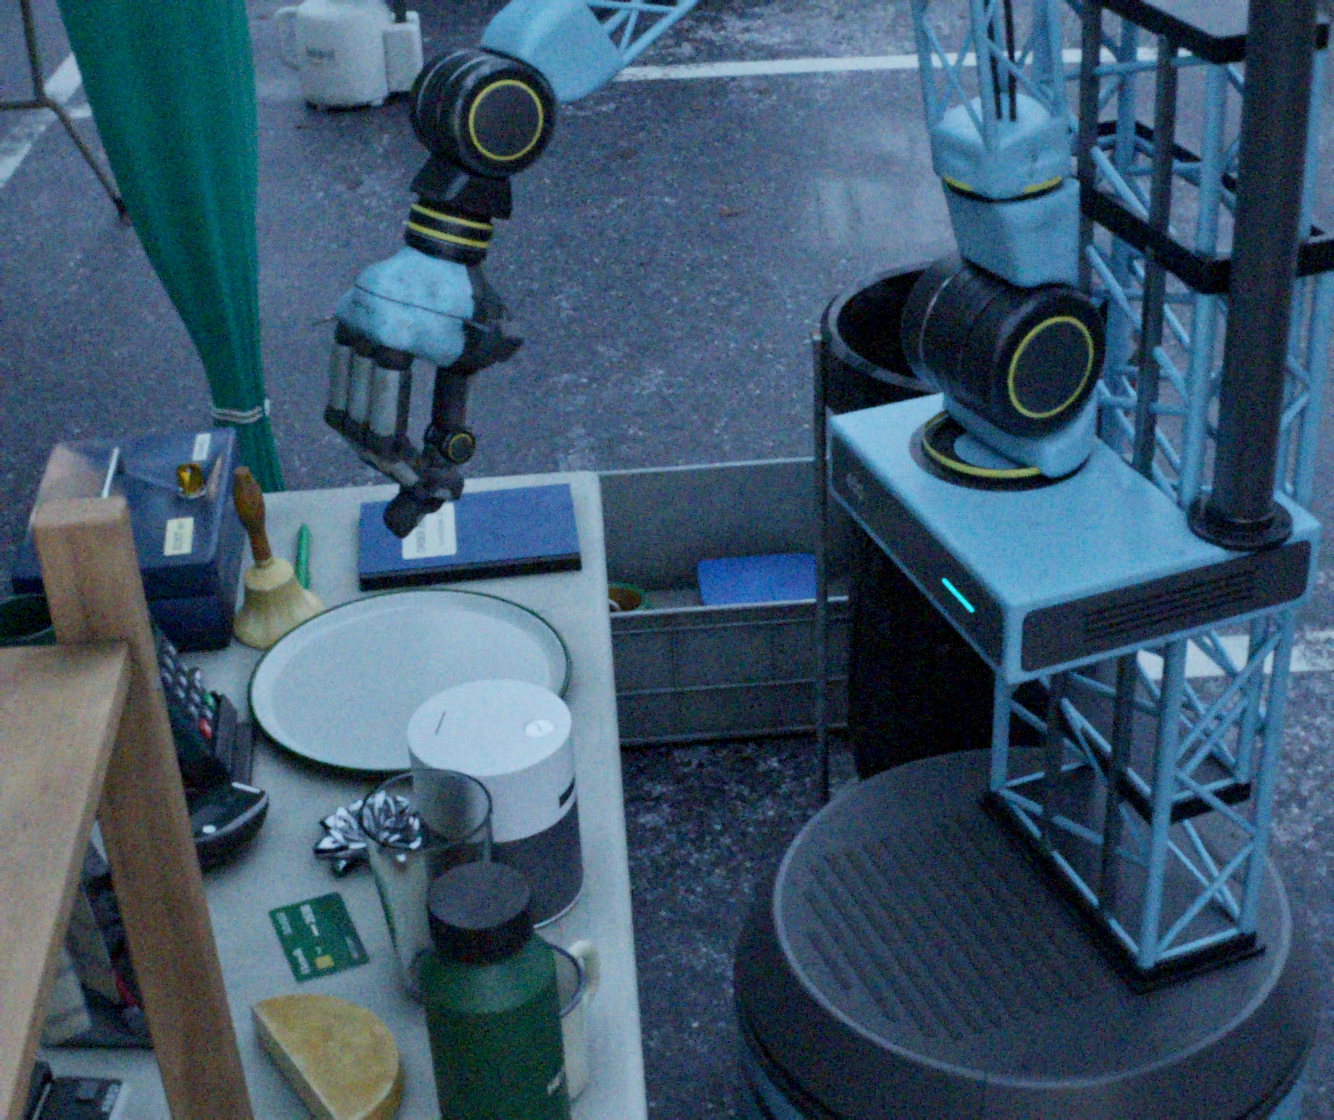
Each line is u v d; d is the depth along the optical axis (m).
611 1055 1.416
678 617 2.874
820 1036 2.079
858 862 2.263
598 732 1.735
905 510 1.849
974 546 1.768
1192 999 2.054
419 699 1.771
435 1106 1.381
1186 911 2.062
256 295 2.502
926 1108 2.005
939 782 2.377
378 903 1.562
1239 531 1.750
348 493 2.095
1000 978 2.098
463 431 1.546
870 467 1.906
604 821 1.634
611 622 2.871
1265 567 1.770
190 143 2.345
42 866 0.810
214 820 1.591
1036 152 1.727
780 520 3.252
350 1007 1.425
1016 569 1.734
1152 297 1.784
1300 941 2.159
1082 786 2.319
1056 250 1.777
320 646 1.846
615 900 1.554
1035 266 1.773
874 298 2.506
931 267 1.859
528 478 2.104
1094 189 1.833
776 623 2.887
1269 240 1.624
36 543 0.924
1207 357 1.736
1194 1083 1.995
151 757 0.983
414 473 1.500
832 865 2.261
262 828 1.644
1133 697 1.993
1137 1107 1.978
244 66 2.456
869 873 2.246
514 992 1.193
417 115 1.481
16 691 0.915
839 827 2.318
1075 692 2.158
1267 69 1.559
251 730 1.738
